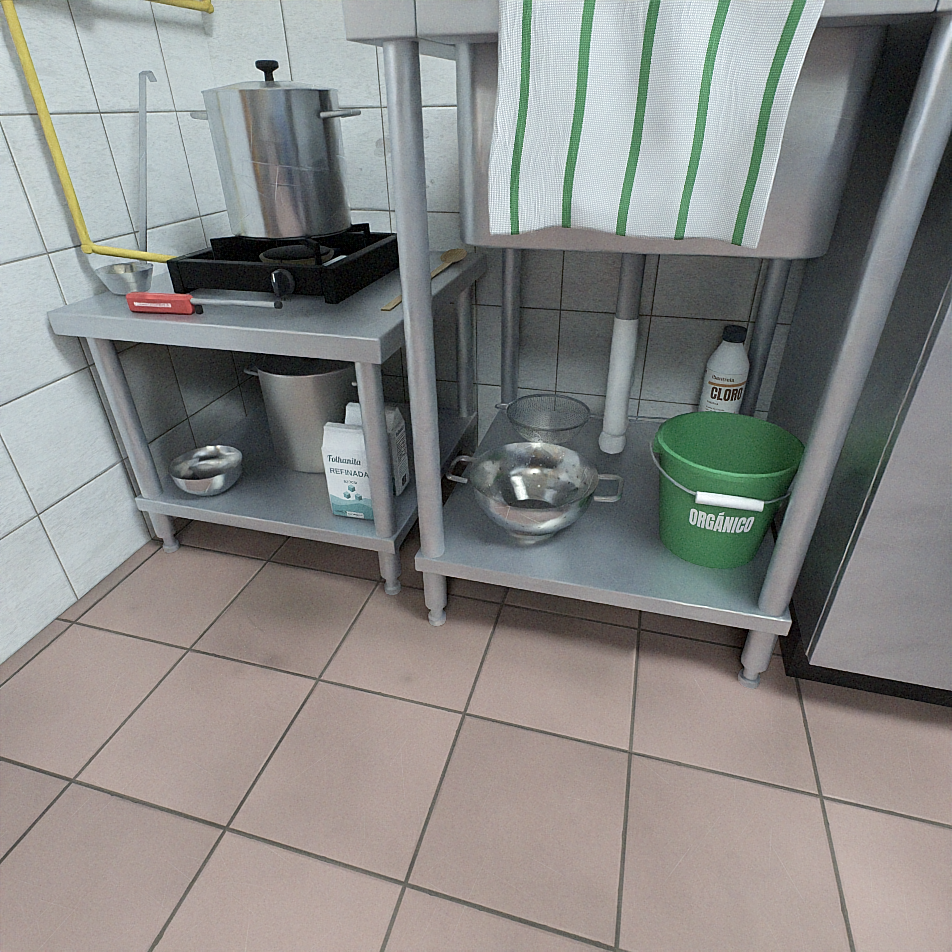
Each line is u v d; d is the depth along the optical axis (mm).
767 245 708
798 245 700
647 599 924
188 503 1198
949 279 614
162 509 1211
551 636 1071
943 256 633
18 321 988
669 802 813
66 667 1029
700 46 552
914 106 568
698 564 982
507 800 819
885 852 755
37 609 1088
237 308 1006
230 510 1175
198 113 1046
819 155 652
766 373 1331
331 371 1184
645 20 558
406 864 752
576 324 1391
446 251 1296
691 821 791
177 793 835
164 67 1203
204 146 1333
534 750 882
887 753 869
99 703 965
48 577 1101
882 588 786
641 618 1104
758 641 915
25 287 992
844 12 521
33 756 887
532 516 954
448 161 1290
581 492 1083
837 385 702
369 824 795
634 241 745
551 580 958
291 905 716
